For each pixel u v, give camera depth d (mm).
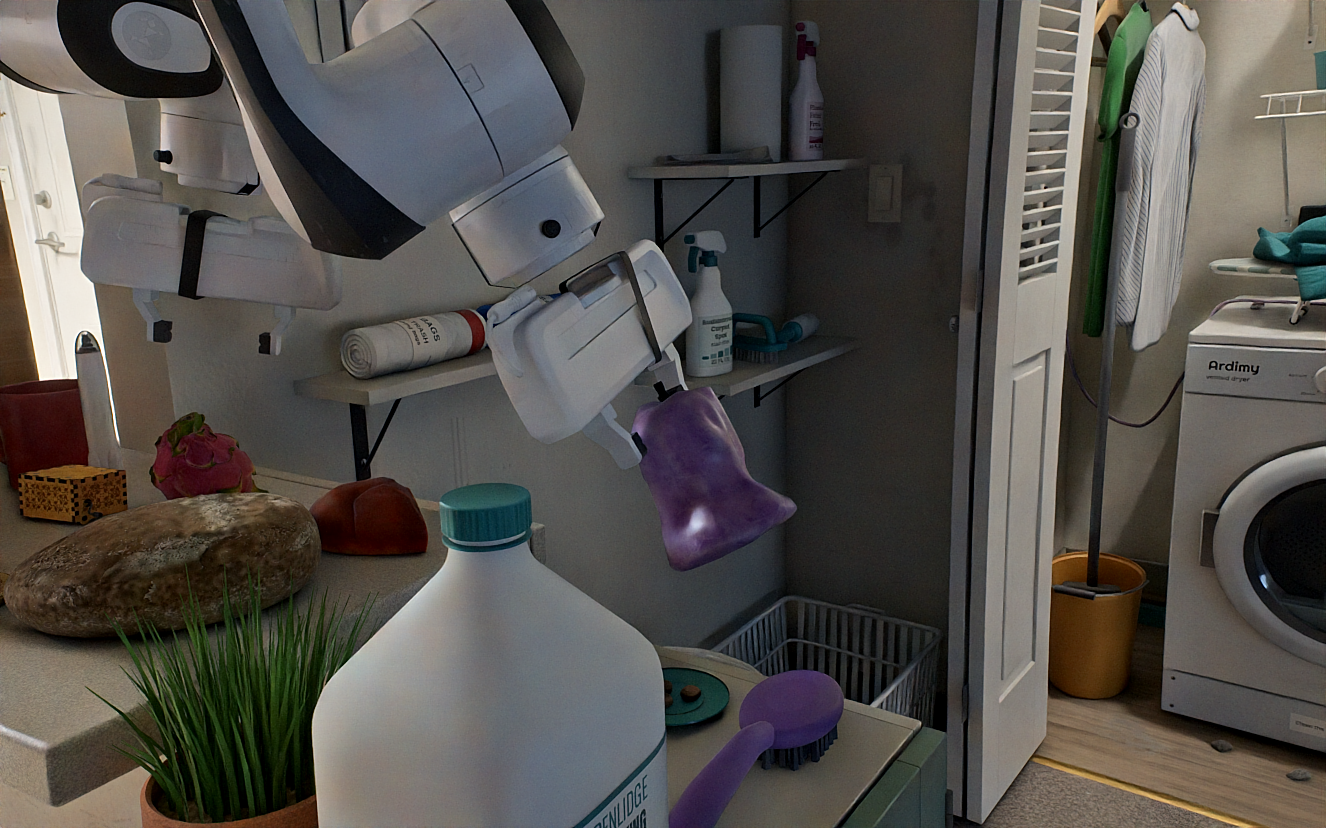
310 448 1370
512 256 689
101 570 754
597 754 498
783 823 706
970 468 1931
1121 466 3108
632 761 527
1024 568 2130
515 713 477
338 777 507
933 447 2278
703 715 822
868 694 2379
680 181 1993
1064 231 2063
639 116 1866
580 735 488
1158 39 2366
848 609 2372
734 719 830
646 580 2046
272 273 965
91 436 1094
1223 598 2342
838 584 2475
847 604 2473
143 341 1221
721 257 2143
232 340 1266
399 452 1492
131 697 689
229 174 924
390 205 583
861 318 2307
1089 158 2970
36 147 3881
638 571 2020
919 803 775
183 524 789
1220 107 2814
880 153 2213
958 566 1973
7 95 3874
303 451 1362
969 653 1998
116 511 1042
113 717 667
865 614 2350
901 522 2355
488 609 503
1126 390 3059
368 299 1419
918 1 2116
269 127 552
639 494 1994
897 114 2179
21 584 767
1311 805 2172
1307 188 2754
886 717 830
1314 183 2745
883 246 2248
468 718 476
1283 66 2734
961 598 1983
